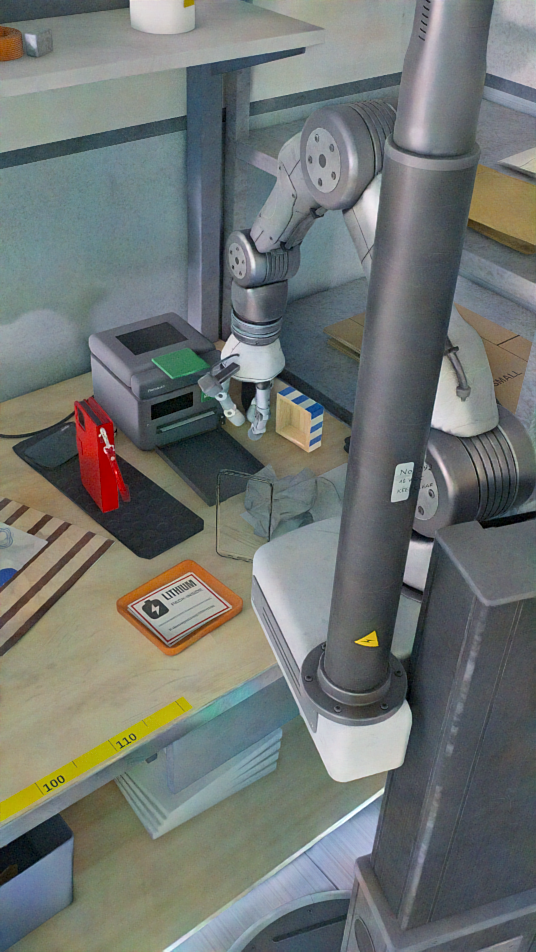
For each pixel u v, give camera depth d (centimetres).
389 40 185.7
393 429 62.1
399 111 51.9
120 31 130.7
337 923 163.7
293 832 174.9
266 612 91.4
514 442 84.2
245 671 123.7
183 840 172.6
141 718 117.1
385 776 185.1
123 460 156.7
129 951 156.7
